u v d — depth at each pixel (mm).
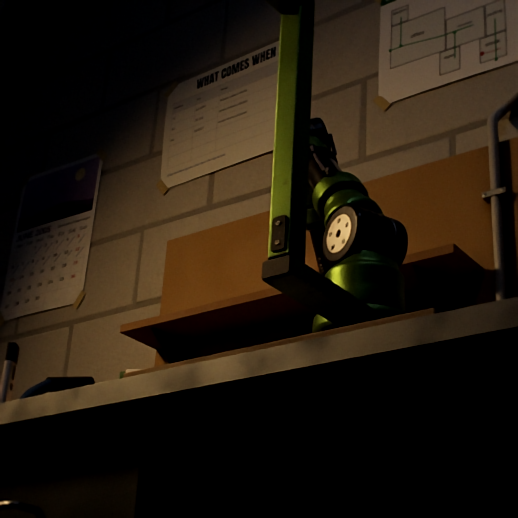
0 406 1352
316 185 1460
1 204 2822
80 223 2572
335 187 1432
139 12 2776
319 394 1108
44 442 1344
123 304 2363
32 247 2650
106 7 2883
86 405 1253
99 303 2415
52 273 2559
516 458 1345
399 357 1027
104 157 2615
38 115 2881
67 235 2584
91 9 2925
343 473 1466
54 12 3042
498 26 2009
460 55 2036
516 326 945
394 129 2071
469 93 1991
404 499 1594
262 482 1542
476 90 1984
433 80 2052
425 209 1897
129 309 2346
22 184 2791
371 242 1333
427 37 2109
